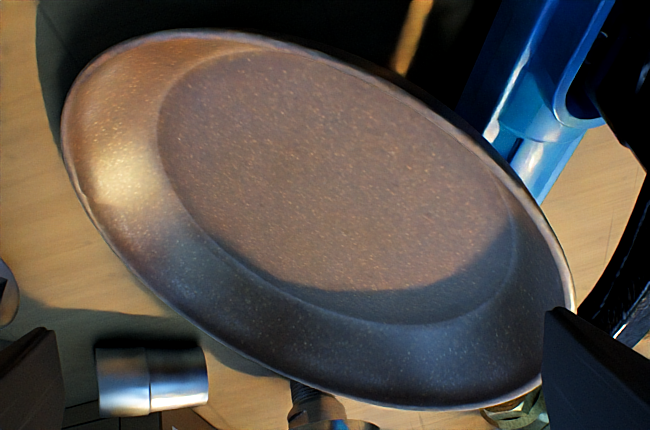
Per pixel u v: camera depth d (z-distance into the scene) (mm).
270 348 242
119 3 169
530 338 179
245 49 159
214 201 214
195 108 184
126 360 271
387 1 182
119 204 215
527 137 179
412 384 221
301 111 168
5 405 77
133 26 175
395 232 188
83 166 197
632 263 141
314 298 234
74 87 162
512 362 188
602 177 255
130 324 277
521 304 180
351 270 212
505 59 170
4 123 190
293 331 241
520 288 178
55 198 217
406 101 123
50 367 92
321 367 238
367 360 232
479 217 170
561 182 253
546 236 133
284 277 232
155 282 232
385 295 214
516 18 164
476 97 185
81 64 181
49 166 206
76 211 223
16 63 176
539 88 166
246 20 180
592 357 77
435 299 205
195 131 191
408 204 177
